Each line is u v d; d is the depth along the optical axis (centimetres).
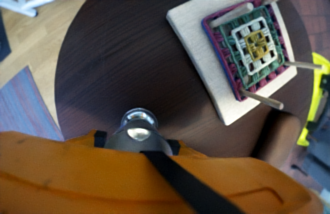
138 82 15.1
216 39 12.1
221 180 6.6
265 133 20.2
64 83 13.9
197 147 19.1
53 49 56.7
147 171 6.4
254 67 13.8
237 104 15.8
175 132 17.8
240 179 6.9
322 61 36.0
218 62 13.8
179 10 11.5
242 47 12.6
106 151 7.3
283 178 6.7
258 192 6.1
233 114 16.2
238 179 6.9
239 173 7.5
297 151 111.2
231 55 12.9
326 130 81.5
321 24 66.0
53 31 53.3
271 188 6.2
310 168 92.4
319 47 73.5
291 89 18.1
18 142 5.3
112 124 16.4
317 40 71.1
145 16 12.7
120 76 14.6
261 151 19.4
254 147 20.9
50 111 67.4
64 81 13.8
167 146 11.4
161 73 15.1
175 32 13.4
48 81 61.7
